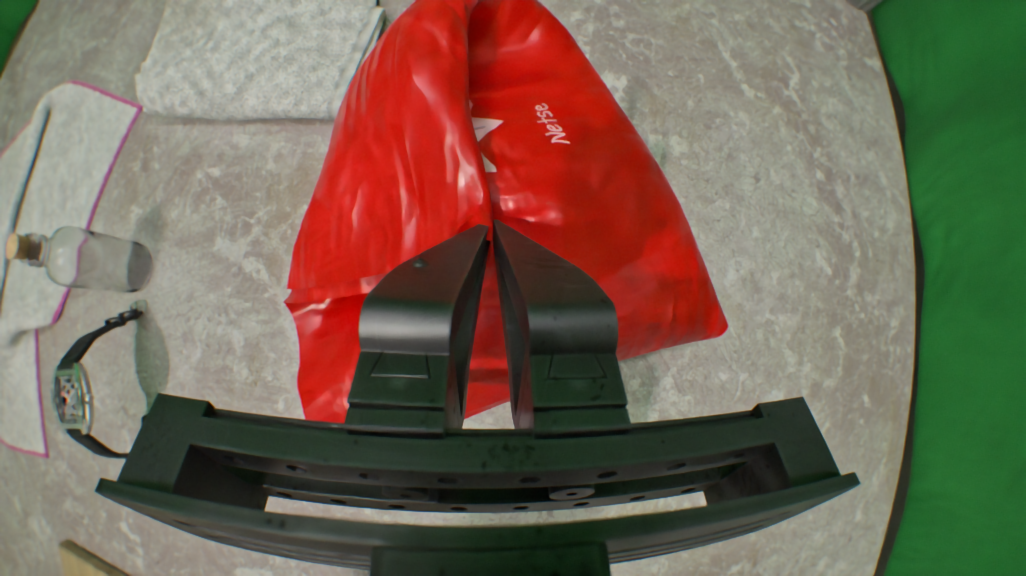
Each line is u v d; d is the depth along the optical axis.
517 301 0.088
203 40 0.186
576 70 0.195
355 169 0.153
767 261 0.243
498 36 0.190
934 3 0.211
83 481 0.170
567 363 0.075
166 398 0.056
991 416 0.172
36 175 0.185
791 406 0.072
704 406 0.228
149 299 0.196
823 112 0.266
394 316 0.070
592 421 0.066
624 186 0.175
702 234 0.239
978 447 0.178
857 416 0.240
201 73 0.185
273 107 0.202
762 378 0.234
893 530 0.409
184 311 0.199
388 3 0.235
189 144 0.210
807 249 0.248
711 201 0.243
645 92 0.246
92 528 0.165
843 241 0.253
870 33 0.293
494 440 0.063
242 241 0.208
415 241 0.144
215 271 0.204
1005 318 0.173
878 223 0.261
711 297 0.193
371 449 0.058
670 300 0.181
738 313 0.236
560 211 0.159
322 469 0.057
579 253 0.166
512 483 0.064
